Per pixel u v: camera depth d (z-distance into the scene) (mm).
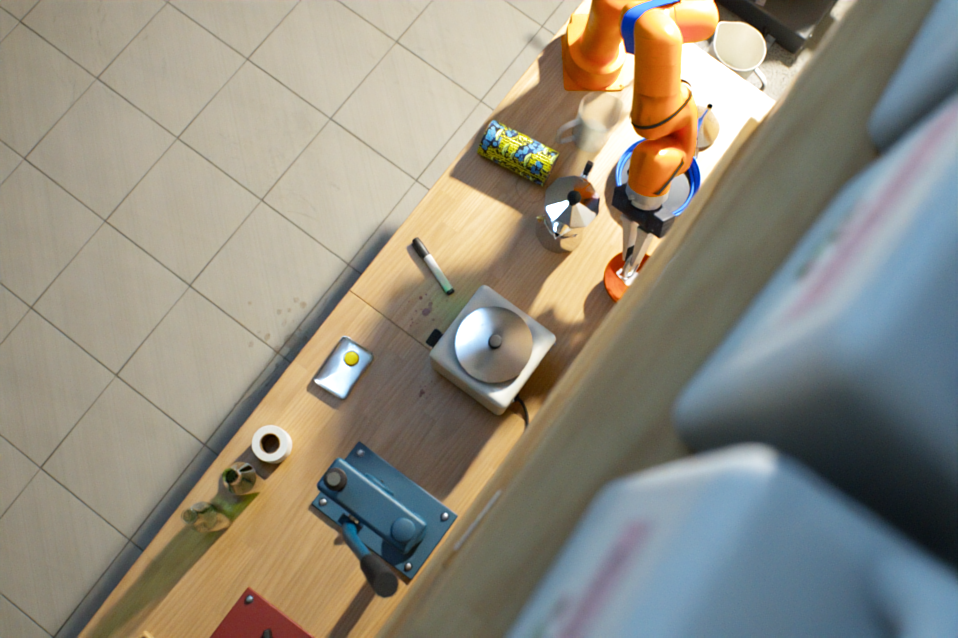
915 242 303
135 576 1740
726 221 534
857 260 338
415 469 1817
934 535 345
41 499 2595
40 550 2567
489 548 488
